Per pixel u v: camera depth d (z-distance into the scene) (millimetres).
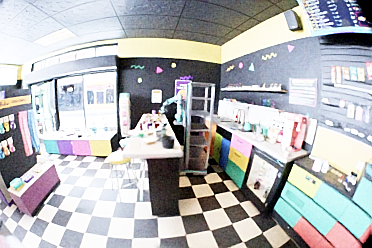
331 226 357
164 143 1286
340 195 399
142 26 2298
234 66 2835
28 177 965
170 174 1300
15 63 1636
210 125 2079
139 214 1429
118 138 3415
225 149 2374
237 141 1992
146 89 3323
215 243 1037
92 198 1542
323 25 448
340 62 526
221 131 2533
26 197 766
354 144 475
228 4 1386
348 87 493
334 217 383
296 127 1239
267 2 1033
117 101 3162
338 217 326
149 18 1983
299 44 1065
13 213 531
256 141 1583
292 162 1083
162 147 1338
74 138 2562
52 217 946
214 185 2078
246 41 2224
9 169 705
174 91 3468
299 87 1253
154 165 1241
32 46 1479
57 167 2067
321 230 449
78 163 2405
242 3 1267
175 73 3344
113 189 1815
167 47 3113
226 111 3379
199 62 3367
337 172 623
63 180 1742
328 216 445
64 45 2287
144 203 1635
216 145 2755
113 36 2592
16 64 1735
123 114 3054
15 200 629
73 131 2890
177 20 2093
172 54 3189
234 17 1733
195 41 3171
